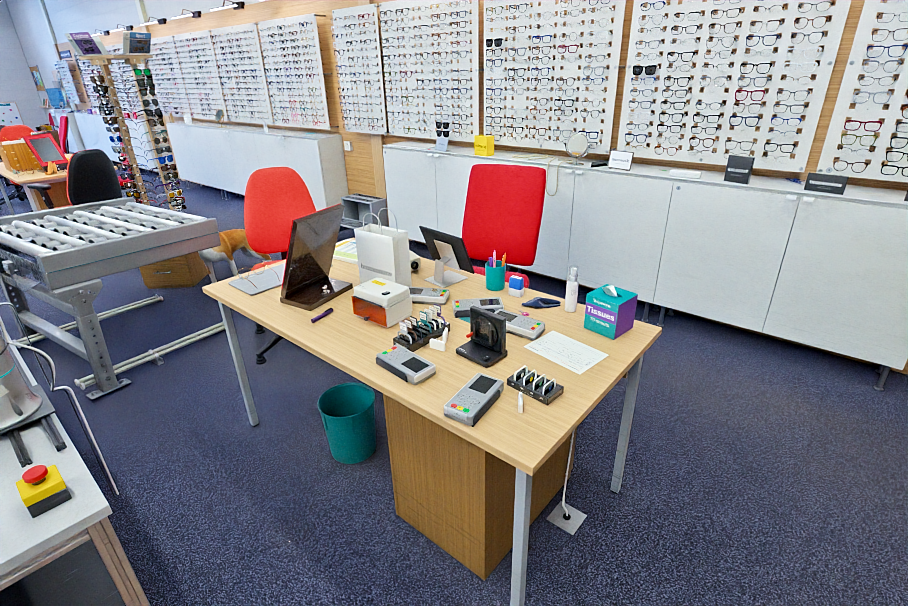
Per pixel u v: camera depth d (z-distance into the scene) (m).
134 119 7.587
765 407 2.341
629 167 2.863
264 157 5.410
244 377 2.203
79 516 0.963
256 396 2.534
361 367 1.436
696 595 1.527
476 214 2.847
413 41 3.744
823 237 2.333
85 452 2.186
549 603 1.518
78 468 1.082
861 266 2.275
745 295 2.654
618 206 2.949
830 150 2.343
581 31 2.908
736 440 2.144
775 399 2.394
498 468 1.440
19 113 11.716
